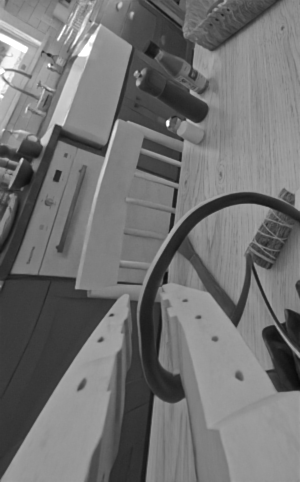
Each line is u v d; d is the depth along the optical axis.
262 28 0.517
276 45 0.467
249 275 0.211
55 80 1.928
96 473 0.055
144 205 0.594
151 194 1.492
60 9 1.971
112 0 1.708
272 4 0.520
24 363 0.962
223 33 0.586
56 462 0.055
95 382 0.062
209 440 0.051
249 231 0.370
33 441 0.058
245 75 0.505
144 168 1.509
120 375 0.069
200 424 0.058
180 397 0.100
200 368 0.060
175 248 0.087
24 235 1.032
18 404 0.953
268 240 0.309
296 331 0.260
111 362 0.065
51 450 0.056
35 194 1.077
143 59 1.749
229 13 0.538
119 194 0.571
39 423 0.060
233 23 0.561
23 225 1.018
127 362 0.081
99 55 1.465
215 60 0.611
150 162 1.549
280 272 0.314
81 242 1.170
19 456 0.057
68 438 0.056
